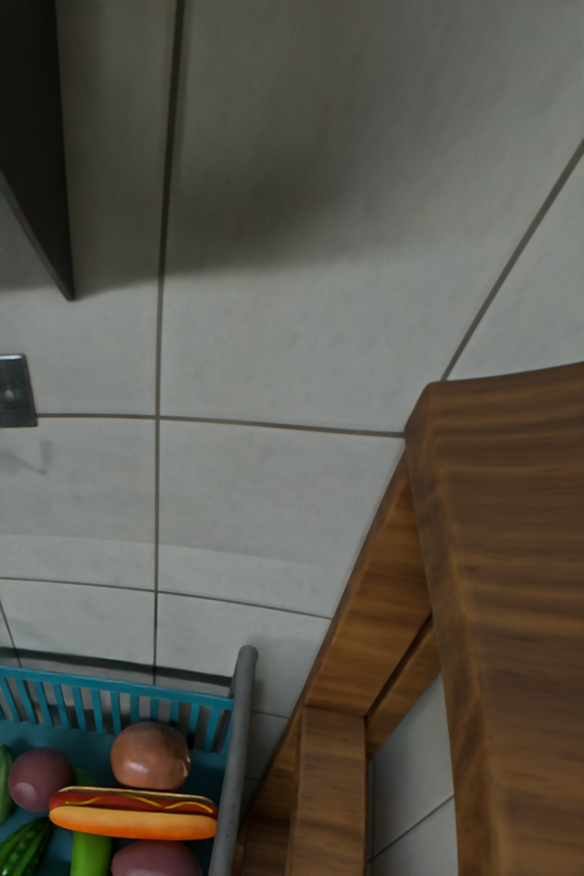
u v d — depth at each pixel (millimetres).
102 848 439
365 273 196
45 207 180
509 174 177
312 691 374
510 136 173
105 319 228
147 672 507
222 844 313
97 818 413
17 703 625
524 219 183
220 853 311
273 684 471
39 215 176
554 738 116
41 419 285
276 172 182
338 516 294
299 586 357
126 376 250
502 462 164
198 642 447
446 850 306
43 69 168
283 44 167
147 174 188
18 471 325
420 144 175
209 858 459
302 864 338
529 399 178
